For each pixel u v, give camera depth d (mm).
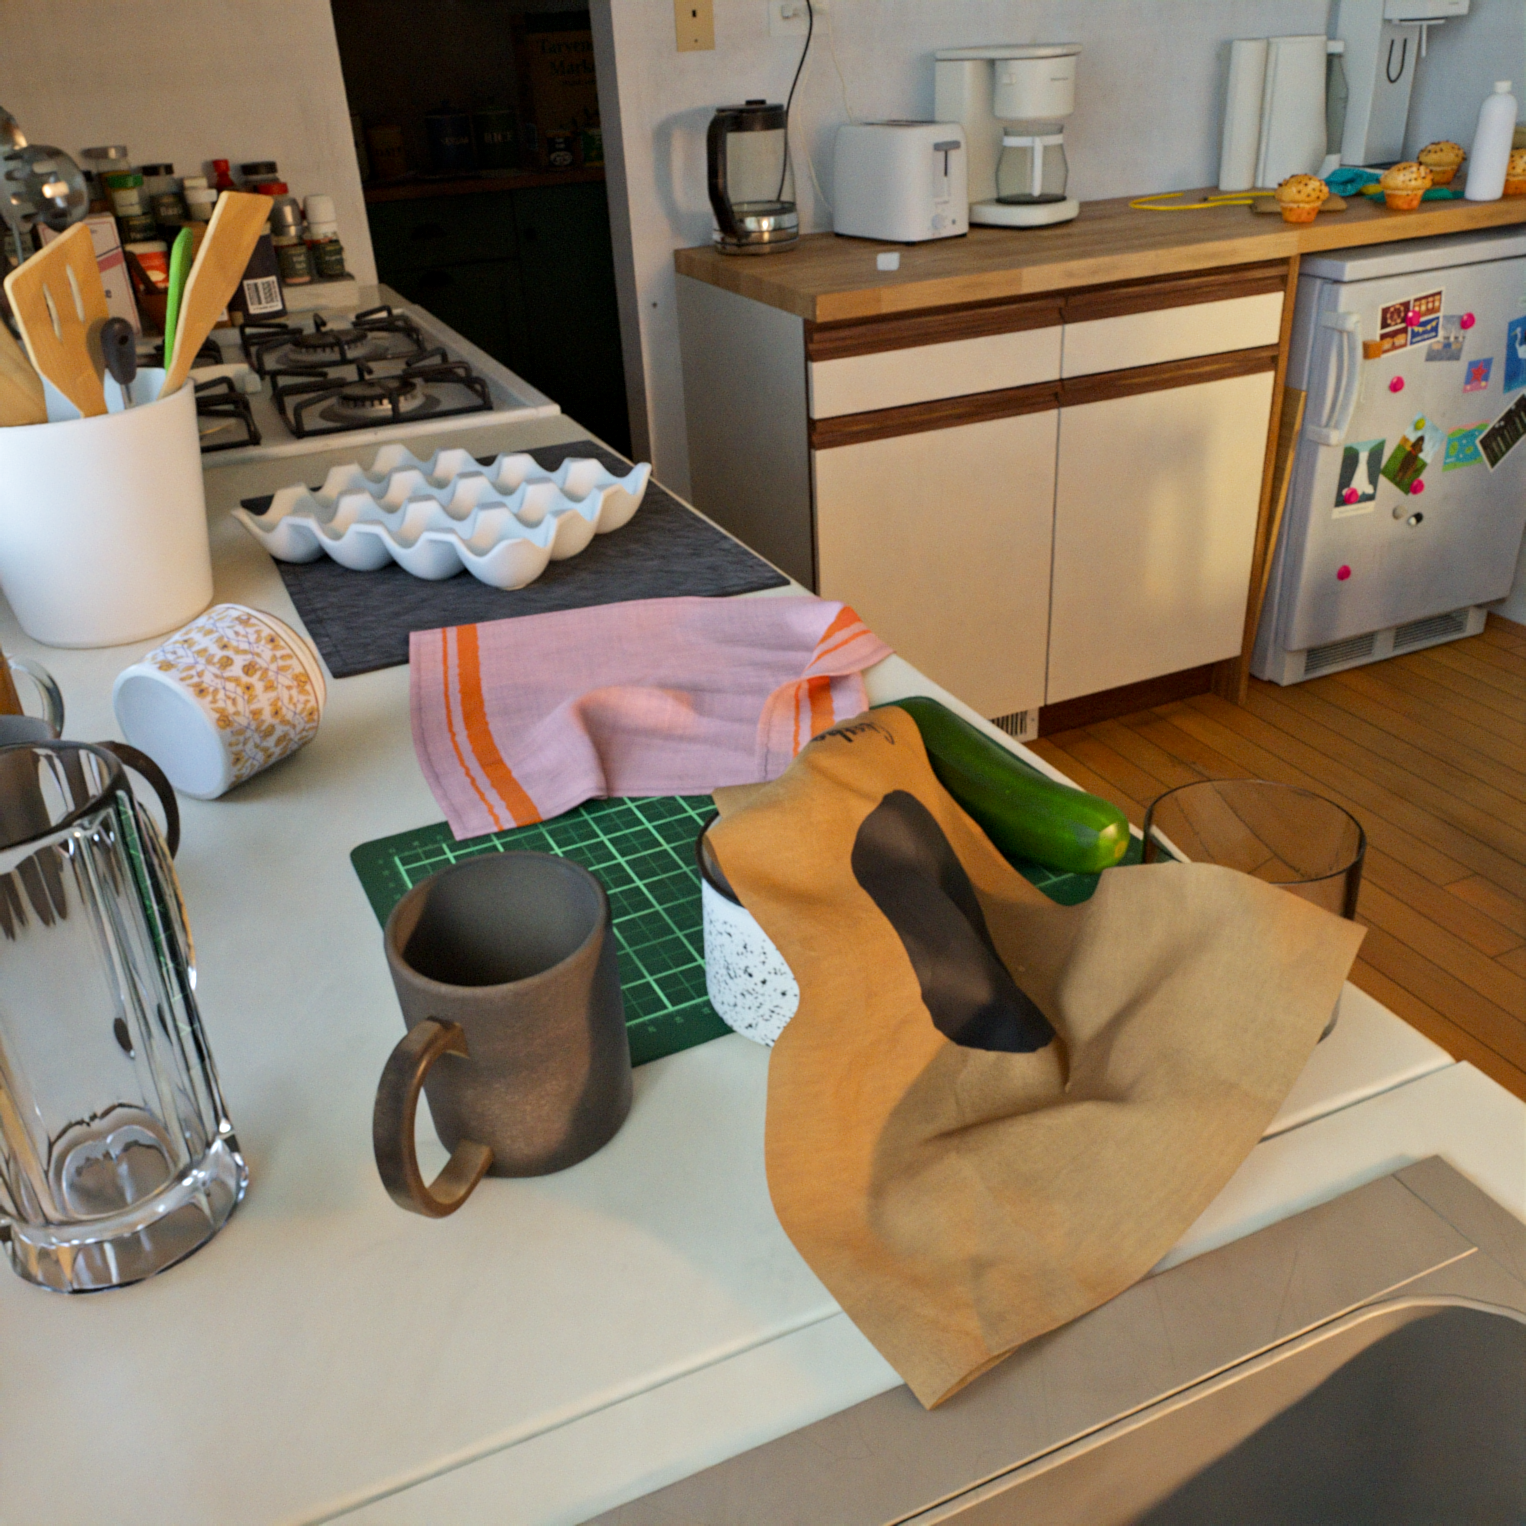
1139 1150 489
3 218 1173
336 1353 467
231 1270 501
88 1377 464
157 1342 475
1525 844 2377
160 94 2190
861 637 942
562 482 1212
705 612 1023
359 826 776
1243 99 2863
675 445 2778
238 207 954
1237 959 516
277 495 1167
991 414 2359
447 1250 504
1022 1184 499
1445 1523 506
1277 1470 475
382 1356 465
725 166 2368
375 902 702
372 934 683
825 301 2132
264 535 1119
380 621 1032
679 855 727
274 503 1167
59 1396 458
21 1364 470
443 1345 468
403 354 1907
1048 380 2395
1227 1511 473
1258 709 2866
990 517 2443
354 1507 421
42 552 974
